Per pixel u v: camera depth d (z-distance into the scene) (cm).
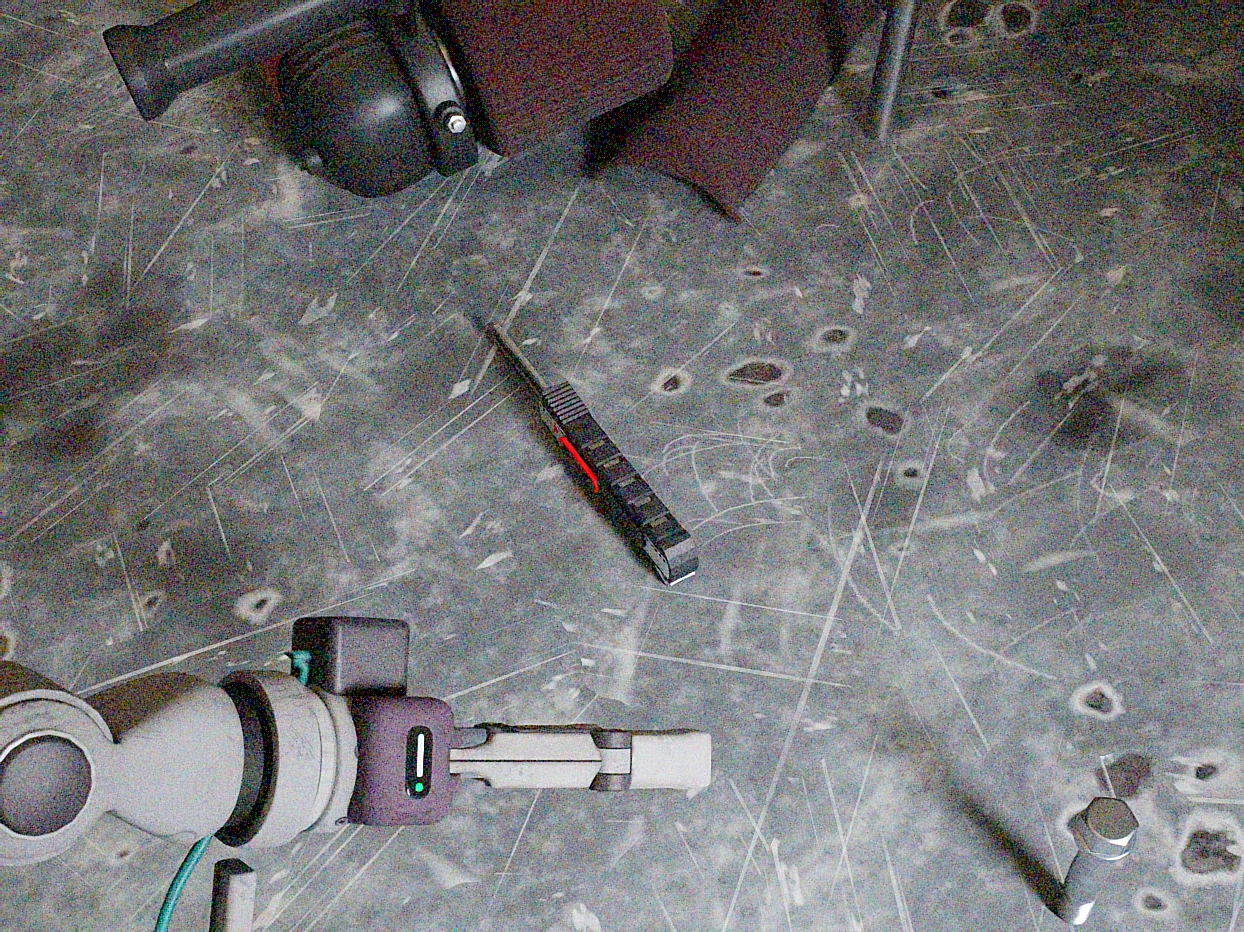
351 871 66.9
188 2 99.7
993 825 67.8
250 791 45.5
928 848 67.2
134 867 67.1
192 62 75.3
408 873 66.9
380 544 76.3
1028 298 84.7
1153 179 89.7
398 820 47.1
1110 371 81.8
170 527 77.0
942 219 88.1
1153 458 78.6
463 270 86.4
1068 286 85.2
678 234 87.7
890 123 91.2
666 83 91.8
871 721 70.6
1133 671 71.9
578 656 72.7
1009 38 96.8
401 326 84.2
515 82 84.3
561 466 78.8
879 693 71.4
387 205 89.3
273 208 89.2
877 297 84.9
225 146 92.2
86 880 66.8
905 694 71.4
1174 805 68.2
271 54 76.8
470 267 86.5
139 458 79.4
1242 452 78.8
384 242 87.6
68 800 41.6
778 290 85.3
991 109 93.2
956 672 72.0
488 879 66.7
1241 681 71.5
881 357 82.5
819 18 94.3
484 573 75.3
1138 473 78.1
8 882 66.8
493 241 87.6
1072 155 90.9
